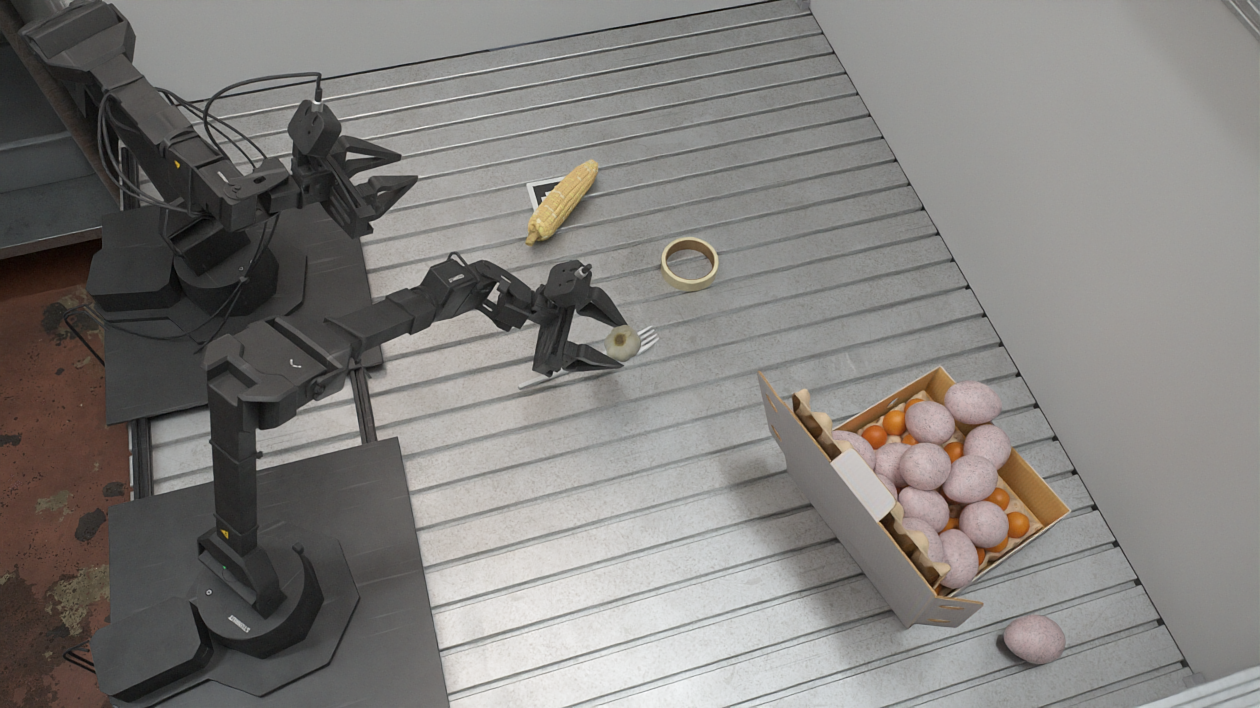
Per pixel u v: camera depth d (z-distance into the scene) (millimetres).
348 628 1161
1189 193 1024
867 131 1656
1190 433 1105
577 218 1534
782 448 1223
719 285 1491
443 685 1131
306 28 1579
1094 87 1126
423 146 1601
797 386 1388
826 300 1469
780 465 1322
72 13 1084
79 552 1942
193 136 1034
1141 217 1101
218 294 1325
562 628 1196
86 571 1923
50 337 2199
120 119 1181
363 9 1580
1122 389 1201
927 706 1163
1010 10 1243
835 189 1585
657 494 1294
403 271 1468
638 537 1261
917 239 1552
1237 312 999
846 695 1167
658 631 1199
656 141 1626
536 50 1730
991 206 1386
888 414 1315
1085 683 1184
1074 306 1255
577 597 1217
